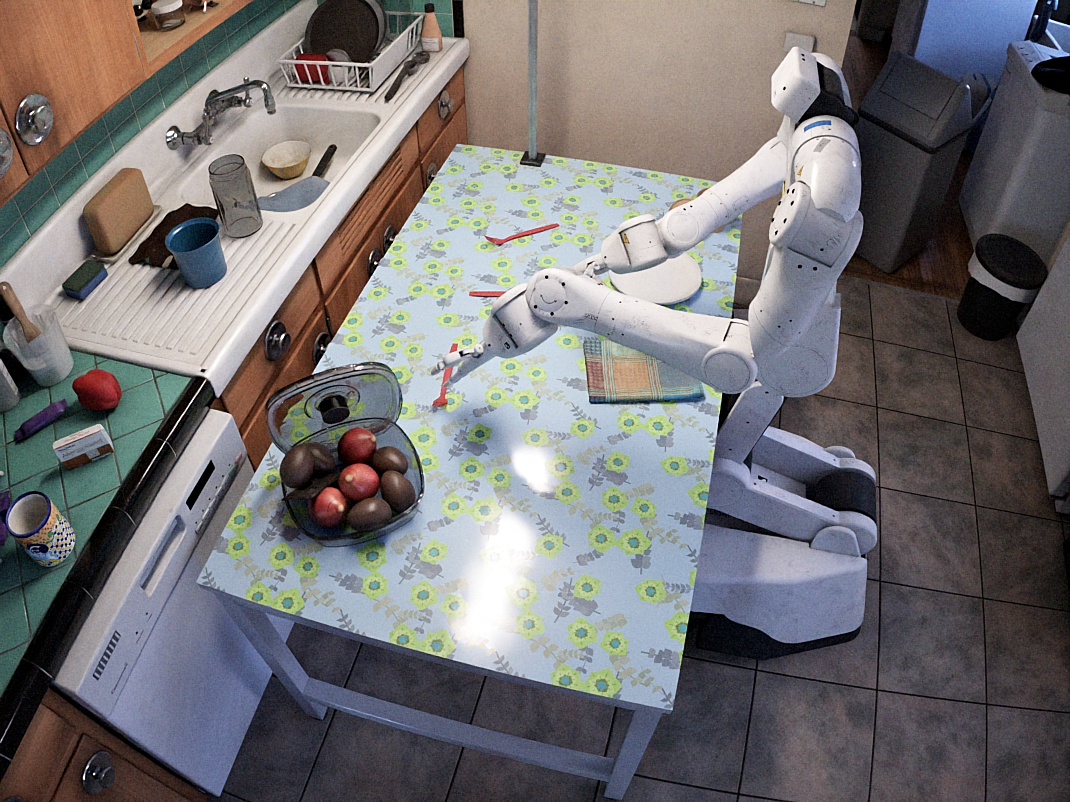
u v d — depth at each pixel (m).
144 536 1.210
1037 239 2.804
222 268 1.544
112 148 1.644
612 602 1.253
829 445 2.436
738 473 1.666
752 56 2.162
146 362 1.383
